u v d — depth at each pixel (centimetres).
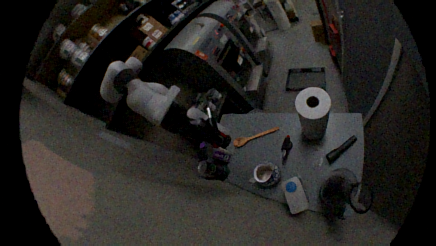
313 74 141.4
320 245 9.9
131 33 78.6
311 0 201.4
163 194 23.9
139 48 80.6
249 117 76.0
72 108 39.3
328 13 69.5
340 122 38.4
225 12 121.7
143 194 19.2
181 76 135.7
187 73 125.9
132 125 104.3
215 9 117.6
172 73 136.9
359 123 31.2
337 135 37.7
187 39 94.1
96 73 67.9
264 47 161.6
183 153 151.5
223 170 63.6
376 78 26.9
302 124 39.6
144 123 114.6
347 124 35.6
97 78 69.9
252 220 23.5
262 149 60.8
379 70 22.0
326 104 28.2
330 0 44.2
